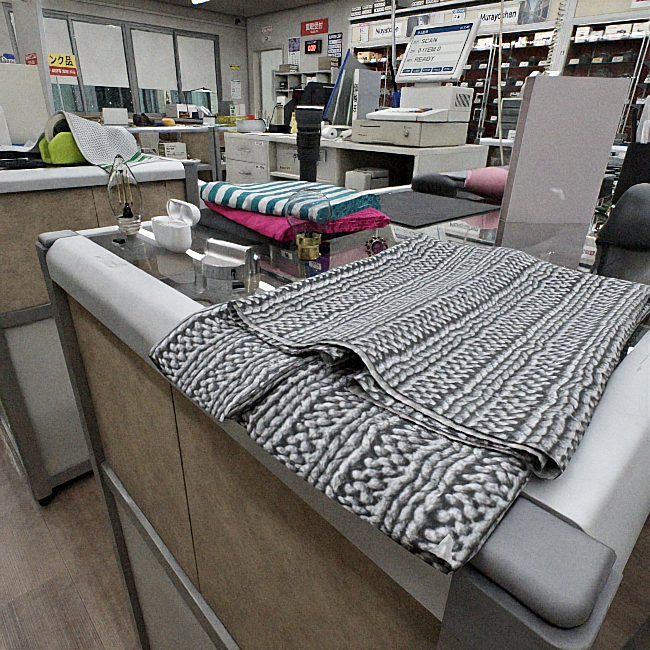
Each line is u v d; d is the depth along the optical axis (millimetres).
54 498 1311
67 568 1114
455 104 2109
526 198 631
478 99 4849
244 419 240
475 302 322
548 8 4089
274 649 347
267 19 7317
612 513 176
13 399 1127
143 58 6851
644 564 1165
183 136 4247
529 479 183
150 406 403
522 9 4241
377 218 544
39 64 3003
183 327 285
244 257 394
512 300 341
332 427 207
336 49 6486
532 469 180
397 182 2754
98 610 1023
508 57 4836
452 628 167
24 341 1113
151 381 381
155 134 7252
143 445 458
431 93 2136
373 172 2283
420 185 865
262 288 2909
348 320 302
